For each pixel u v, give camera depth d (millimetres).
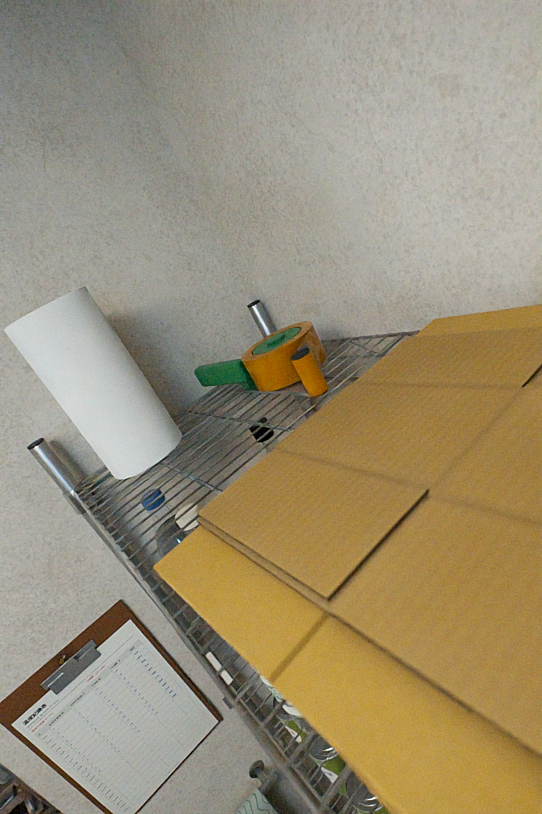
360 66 451
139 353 757
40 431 687
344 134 508
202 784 885
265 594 260
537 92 360
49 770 732
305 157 567
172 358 787
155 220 754
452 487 252
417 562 219
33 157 655
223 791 912
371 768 161
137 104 725
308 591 241
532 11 335
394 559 227
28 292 665
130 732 790
